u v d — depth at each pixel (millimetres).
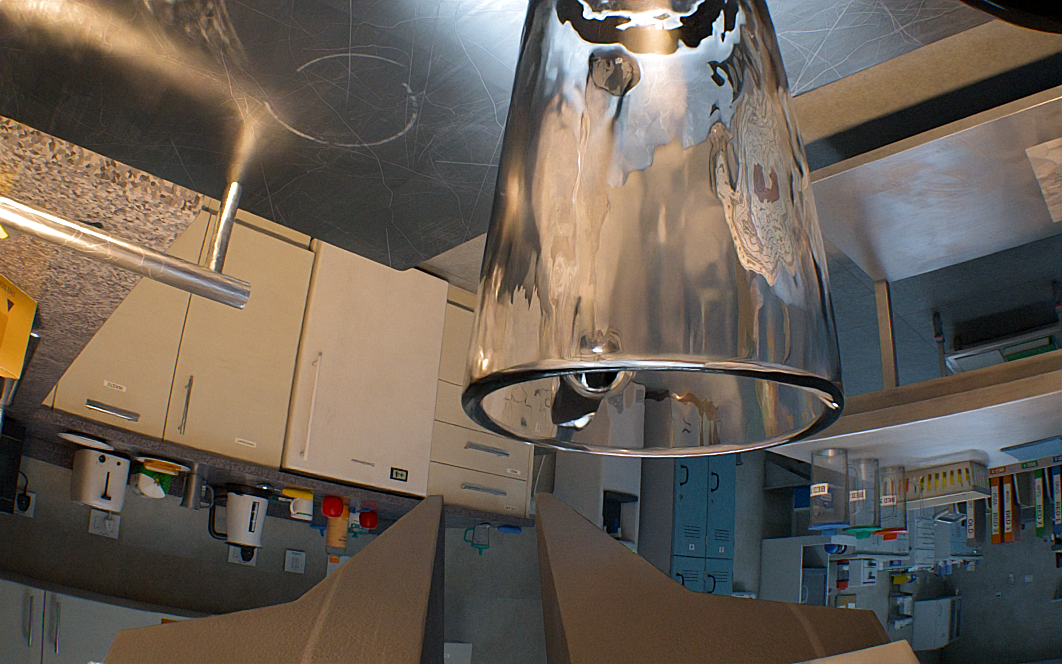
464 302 2980
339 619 82
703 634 77
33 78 266
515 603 3448
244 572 2594
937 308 2794
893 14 212
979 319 2862
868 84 1592
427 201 367
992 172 1435
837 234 1809
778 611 80
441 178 345
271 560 2685
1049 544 7170
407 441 2534
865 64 240
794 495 5533
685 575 3662
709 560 3831
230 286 341
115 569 2243
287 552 2730
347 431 2383
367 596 88
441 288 2789
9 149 447
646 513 3844
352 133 313
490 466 2798
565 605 86
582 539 107
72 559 2138
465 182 348
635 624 80
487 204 366
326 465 2301
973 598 7761
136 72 269
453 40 253
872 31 223
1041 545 7257
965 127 1314
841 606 5804
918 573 7440
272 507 2728
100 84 275
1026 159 1360
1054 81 1407
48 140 463
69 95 281
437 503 123
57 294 742
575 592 90
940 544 6804
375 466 2424
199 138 318
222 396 2142
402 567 97
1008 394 1084
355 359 2467
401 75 274
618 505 3706
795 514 5491
